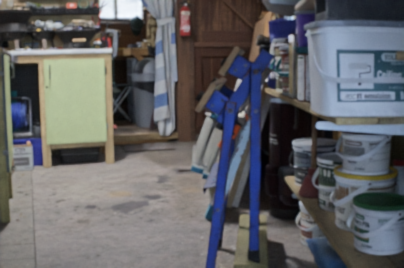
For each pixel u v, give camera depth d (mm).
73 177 4076
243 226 2407
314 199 2183
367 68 1317
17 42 4332
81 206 3245
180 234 2705
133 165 4536
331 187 1979
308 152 2352
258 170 1907
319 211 2006
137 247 2515
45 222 2909
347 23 1294
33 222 2933
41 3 4842
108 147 4593
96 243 2570
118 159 4822
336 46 1316
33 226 2840
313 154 2222
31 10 4402
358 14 1336
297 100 1905
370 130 1401
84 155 4682
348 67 1318
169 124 5785
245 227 2391
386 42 1306
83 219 2971
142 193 3565
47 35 4453
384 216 1503
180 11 5573
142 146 5509
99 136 4539
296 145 2392
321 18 1396
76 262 2315
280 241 2570
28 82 4845
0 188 2863
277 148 2900
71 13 4829
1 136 2832
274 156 2926
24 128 4844
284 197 2849
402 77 1320
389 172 1760
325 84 1351
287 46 2103
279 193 2896
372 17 1337
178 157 4890
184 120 5808
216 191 1934
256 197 1921
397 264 1444
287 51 2114
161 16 5675
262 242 2185
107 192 3598
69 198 3438
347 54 1313
